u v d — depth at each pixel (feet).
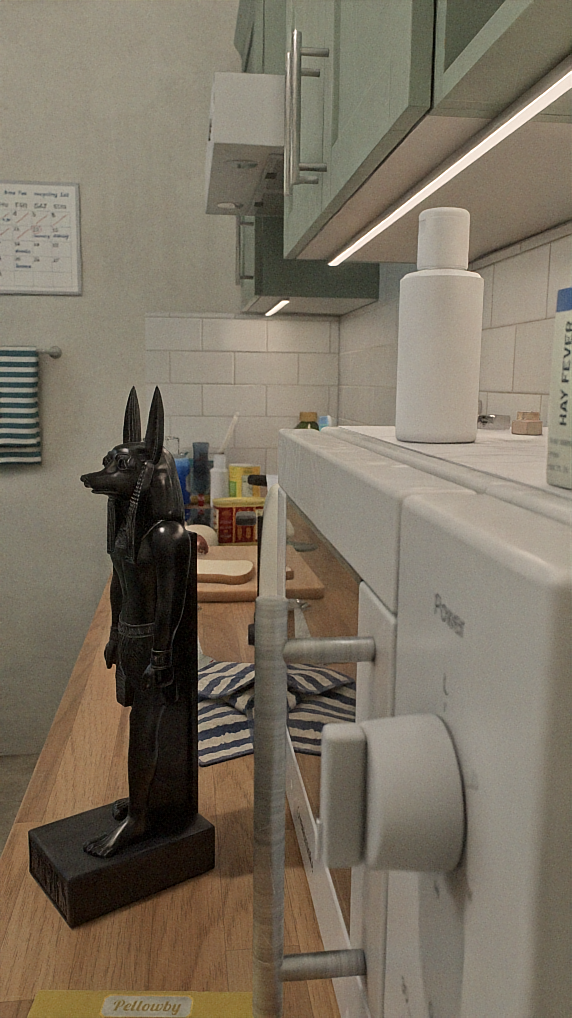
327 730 0.694
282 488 1.902
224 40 7.788
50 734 2.280
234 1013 1.114
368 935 1.018
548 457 0.857
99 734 2.282
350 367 7.789
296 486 1.653
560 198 2.977
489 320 4.226
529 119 2.007
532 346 3.705
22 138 7.696
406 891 0.838
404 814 0.648
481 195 2.946
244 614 3.470
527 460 1.138
